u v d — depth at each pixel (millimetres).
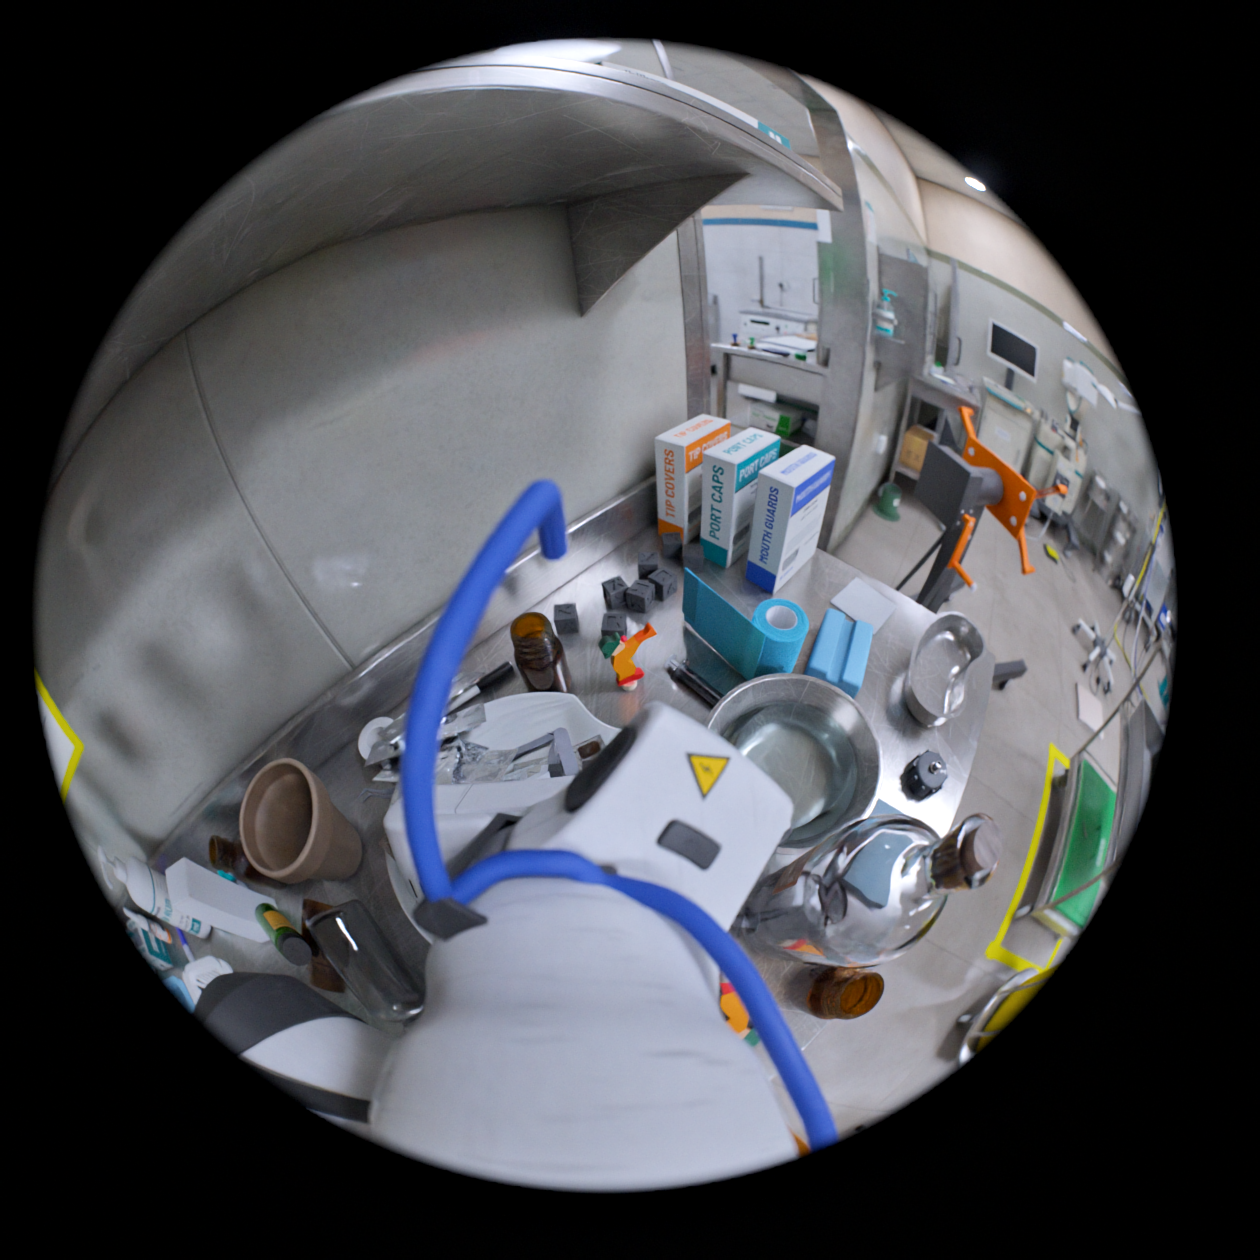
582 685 421
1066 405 1194
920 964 562
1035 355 1159
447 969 66
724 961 69
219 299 109
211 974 120
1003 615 1363
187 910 122
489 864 87
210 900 150
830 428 1288
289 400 216
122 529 130
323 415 245
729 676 408
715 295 3454
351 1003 184
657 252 361
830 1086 335
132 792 164
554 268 304
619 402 461
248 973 53
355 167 59
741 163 125
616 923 77
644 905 86
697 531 569
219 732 268
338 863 256
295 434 235
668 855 103
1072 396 1008
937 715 297
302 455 248
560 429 424
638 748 110
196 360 130
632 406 478
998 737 987
